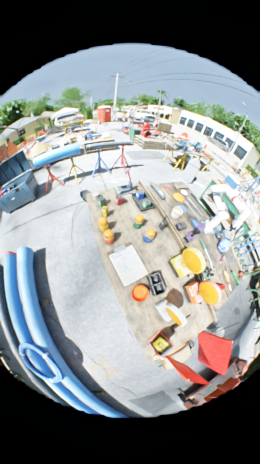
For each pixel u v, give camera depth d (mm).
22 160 1416
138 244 923
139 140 3858
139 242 933
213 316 608
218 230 1115
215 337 411
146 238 864
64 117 7901
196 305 696
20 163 1435
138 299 696
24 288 917
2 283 877
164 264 859
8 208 1649
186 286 709
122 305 676
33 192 1902
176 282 792
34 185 1959
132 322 617
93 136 3198
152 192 1351
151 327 604
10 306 682
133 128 3875
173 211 1114
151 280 782
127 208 1099
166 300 669
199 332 563
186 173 2822
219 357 254
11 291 835
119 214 1053
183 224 1080
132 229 987
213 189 901
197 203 1377
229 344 259
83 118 7185
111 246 889
